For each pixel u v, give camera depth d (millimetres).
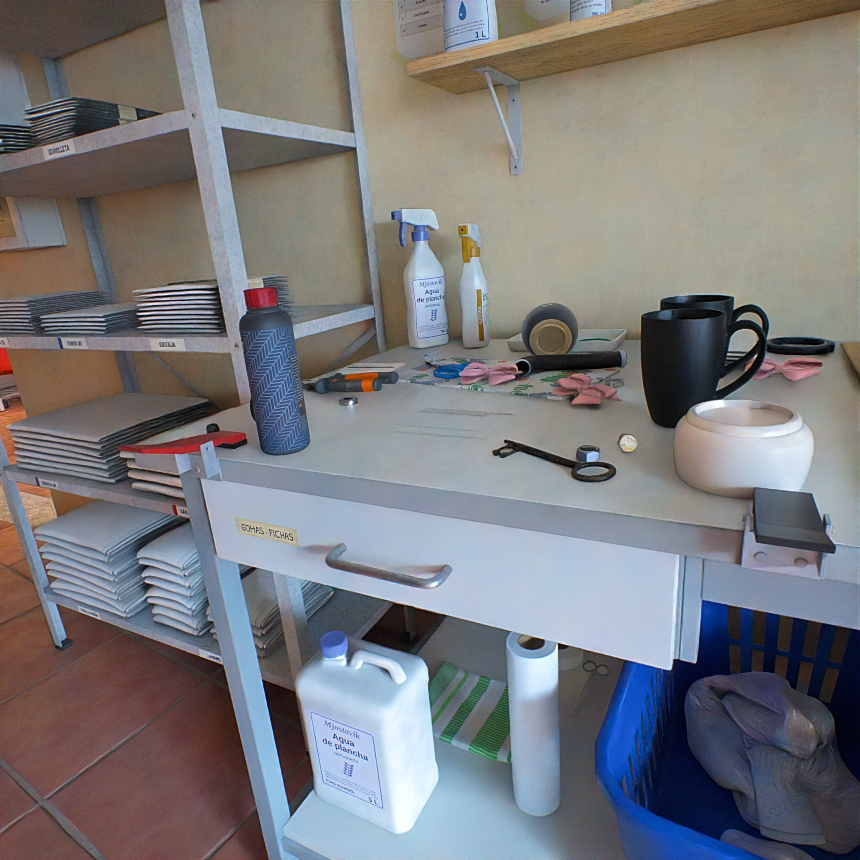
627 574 492
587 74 1049
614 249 1119
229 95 1415
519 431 664
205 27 1387
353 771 909
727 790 935
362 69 1240
